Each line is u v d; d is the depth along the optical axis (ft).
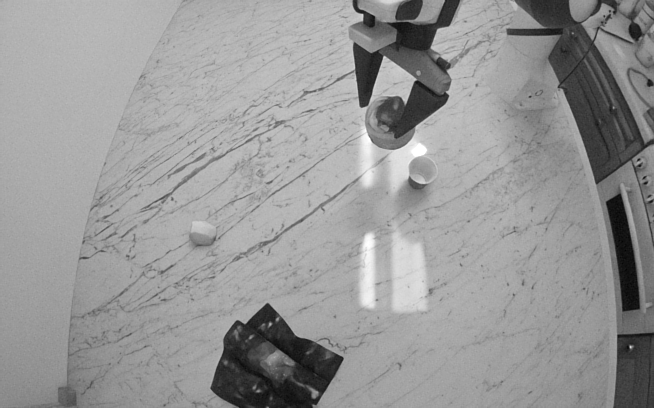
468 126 2.031
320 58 2.392
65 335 1.571
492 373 1.390
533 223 1.713
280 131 2.127
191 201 1.968
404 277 1.672
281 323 1.602
